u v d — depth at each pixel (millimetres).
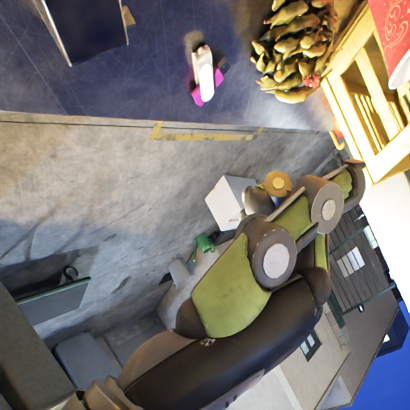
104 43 181
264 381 4011
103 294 2992
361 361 6287
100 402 108
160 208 2281
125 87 248
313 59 326
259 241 107
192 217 2811
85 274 2395
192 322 114
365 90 523
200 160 2078
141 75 249
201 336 115
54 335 3070
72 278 2103
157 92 273
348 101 404
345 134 423
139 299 3940
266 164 2885
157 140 1634
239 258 111
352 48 376
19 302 1804
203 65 267
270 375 3880
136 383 109
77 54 177
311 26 292
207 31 254
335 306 4950
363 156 421
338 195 117
